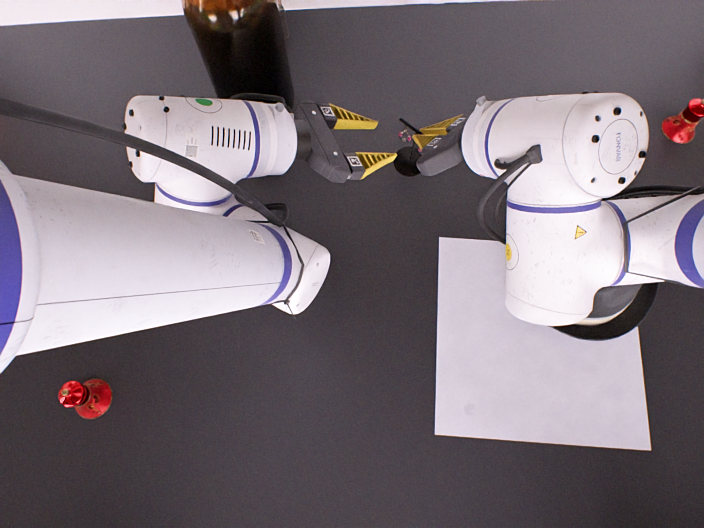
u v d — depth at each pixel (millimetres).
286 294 605
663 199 557
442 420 788
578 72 1014
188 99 589
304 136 678
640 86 999
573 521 734
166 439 789
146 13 1090
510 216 563
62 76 1047
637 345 820
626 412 785
